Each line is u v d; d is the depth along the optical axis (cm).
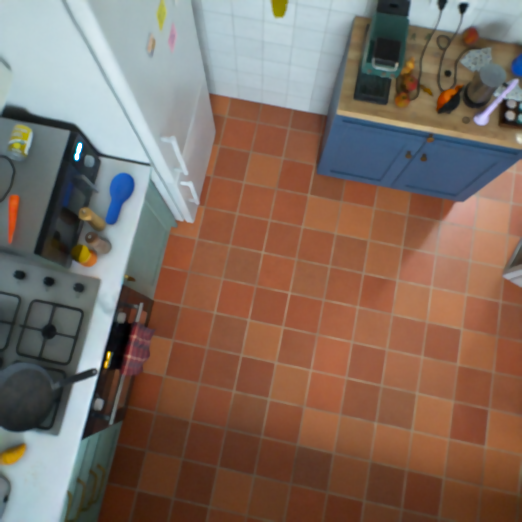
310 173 289.7
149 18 143.3
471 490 253.2
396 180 264.3
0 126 169.2
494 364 266.2
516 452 256.9
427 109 199.8
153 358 268.1
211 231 282.7
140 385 265.2
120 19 123.2
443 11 197.1
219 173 290.0
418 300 273.7
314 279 276.6
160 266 261.5
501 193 286.3
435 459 256.5
